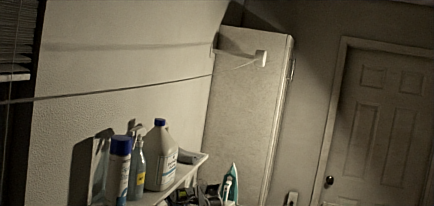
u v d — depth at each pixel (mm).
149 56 1245
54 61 761
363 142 2595
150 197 1110
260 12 2660
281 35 2029
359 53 2600
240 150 2087
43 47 719
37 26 711
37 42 711
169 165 1184
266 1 2649
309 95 2582
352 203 2614
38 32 711
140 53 1173
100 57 942
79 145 902
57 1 738
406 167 2528
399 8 2434
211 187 1220
